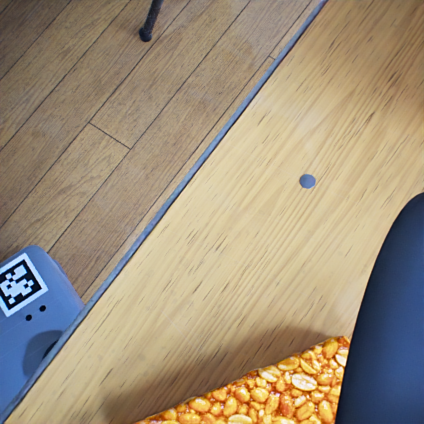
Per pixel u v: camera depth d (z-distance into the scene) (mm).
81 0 1321
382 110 414
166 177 1196
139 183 1194
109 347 377
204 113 1231
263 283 384
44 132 1235
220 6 1301
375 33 431
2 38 1302
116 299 385
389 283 55
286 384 352
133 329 379
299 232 393
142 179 1197
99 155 1215
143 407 366
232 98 1238
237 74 1253
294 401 349
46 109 1250
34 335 955
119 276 389
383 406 52
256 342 374
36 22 1310
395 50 427
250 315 379
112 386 370
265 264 388
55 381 373
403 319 54
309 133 412
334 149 408
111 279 390
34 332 956
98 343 378
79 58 1280
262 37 1275
